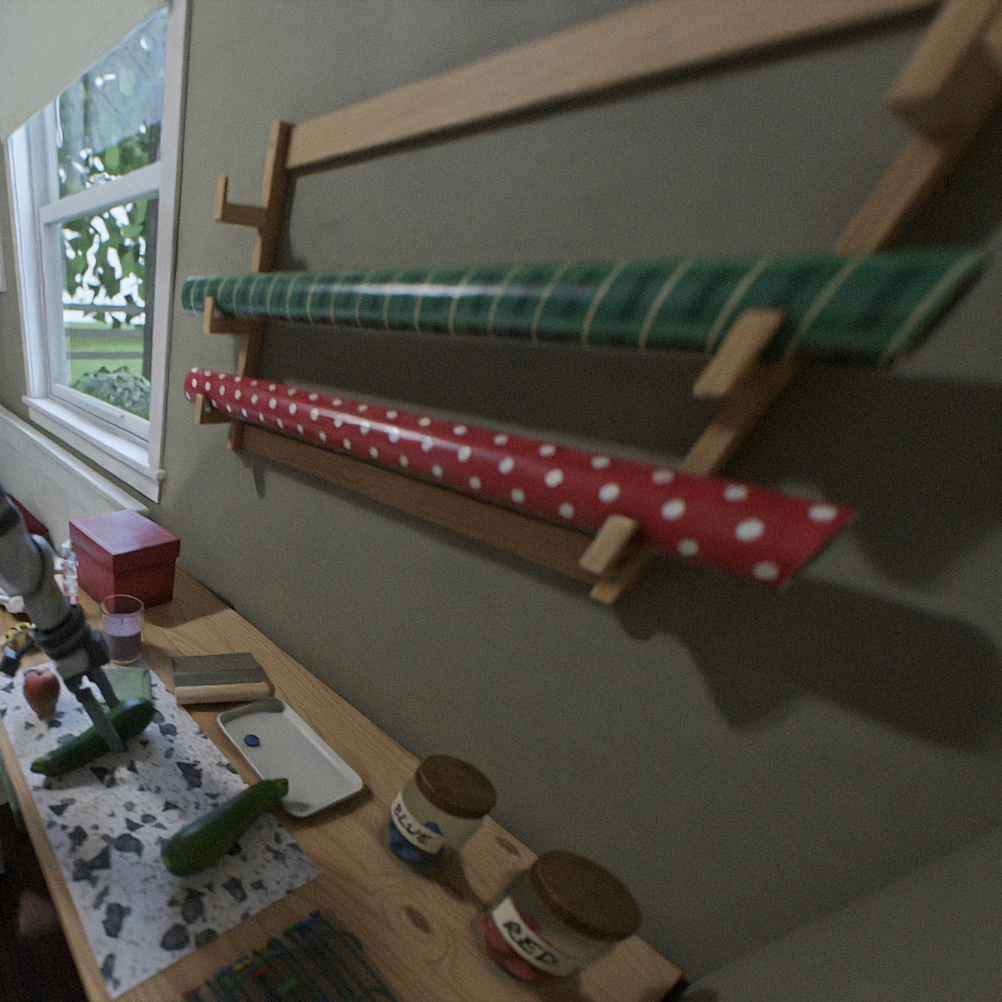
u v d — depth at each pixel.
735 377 0.285
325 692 0.773
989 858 0.282
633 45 0.343
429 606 0.603
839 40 0.284
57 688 0.684
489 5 0.414
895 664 0.319
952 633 0.299
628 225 0.375
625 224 0.377
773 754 0.378
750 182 0.322
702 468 0.354
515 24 0.403
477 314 0.403
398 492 0.588
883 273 0.245
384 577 0.651
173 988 0.431
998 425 0.271
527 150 0.416
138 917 0.479
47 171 1.434
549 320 0.363
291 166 0.606
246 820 0.530
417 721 0.662
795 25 0.288
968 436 0.279
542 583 0.488
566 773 0.513
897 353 0.248
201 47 0.699
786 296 0.269
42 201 1.473
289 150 0.602
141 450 1.228
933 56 0.214
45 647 0.536
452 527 0.541
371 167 0.533
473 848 0.556
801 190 0.306
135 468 1.154
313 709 0.739
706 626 0.393
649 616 0.422
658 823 0.453
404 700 0.672
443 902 0.504
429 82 0.456
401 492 0.585
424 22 0.458
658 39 0.333
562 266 0.357
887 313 0.244
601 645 0.458
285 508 0.783
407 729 0.680
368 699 0.730
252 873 0.520
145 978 0.436
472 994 0.436
